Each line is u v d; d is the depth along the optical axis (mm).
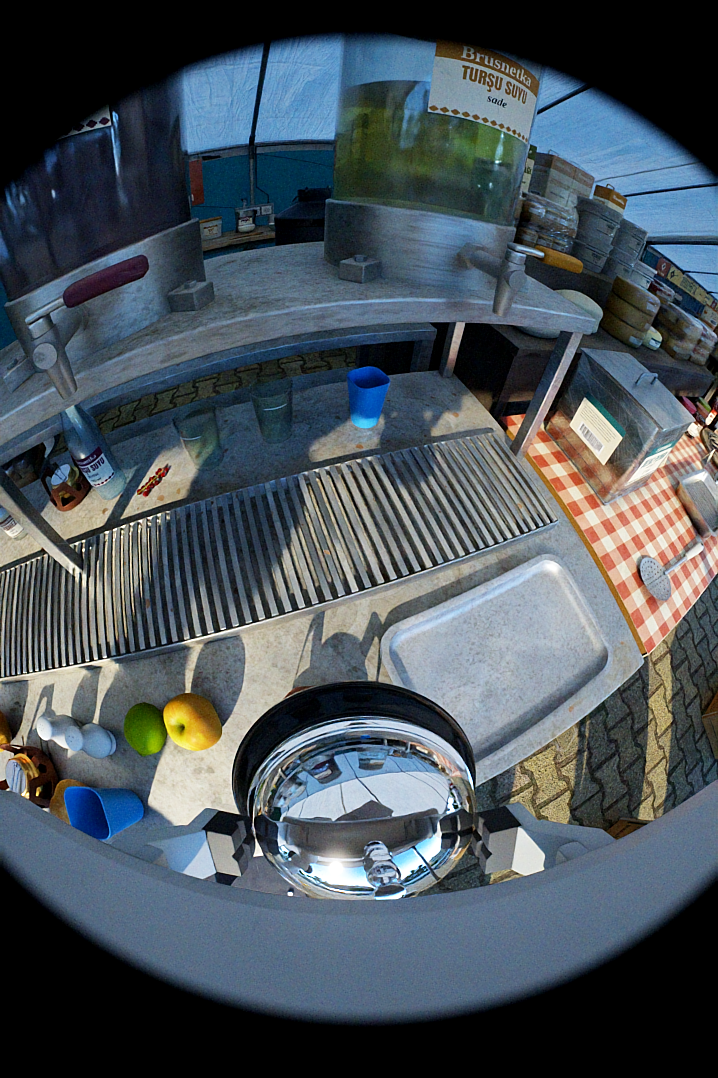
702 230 1680
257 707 374
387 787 75
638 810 774
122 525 491
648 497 673
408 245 270
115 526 489
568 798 865
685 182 1030
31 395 193
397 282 304
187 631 389
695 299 4008
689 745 899
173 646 381
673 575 556
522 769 953
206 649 406
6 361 250
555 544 528
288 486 517
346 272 290
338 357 2135
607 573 556
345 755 84
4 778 216
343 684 123
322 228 545
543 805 863
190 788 303
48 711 307
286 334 272
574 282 789
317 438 613
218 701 372
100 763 290
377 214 248
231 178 1666
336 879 60
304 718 109
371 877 54
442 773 83
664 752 909
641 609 512
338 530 511
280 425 627
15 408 185
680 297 3128
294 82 779
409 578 458
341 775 78
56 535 353
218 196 1784
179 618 420
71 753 284
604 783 878
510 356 647
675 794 775
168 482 543
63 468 480
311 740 95
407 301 281
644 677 1121
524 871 54
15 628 339
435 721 116
